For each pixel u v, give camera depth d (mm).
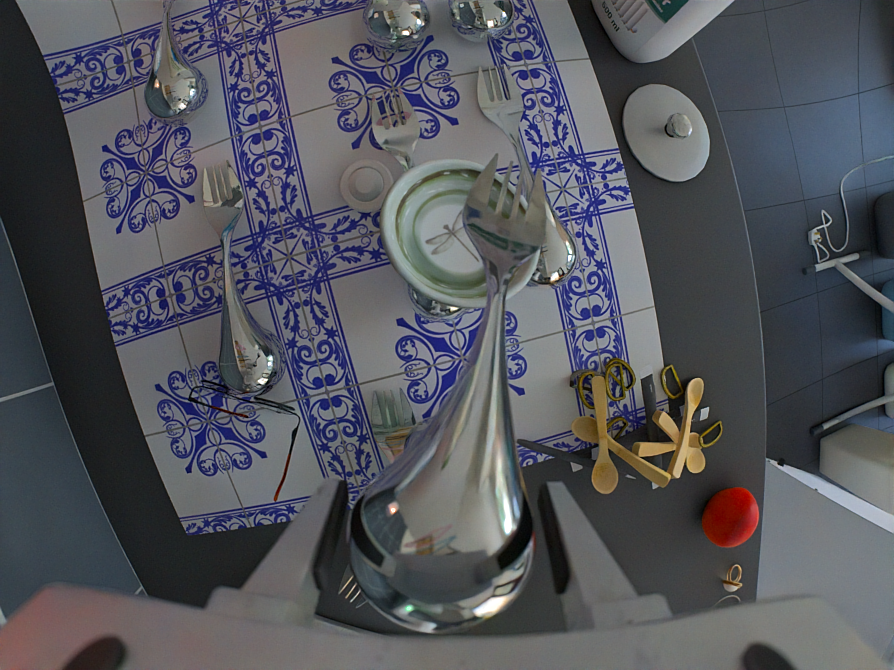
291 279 325
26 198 299
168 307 321
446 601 91
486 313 138
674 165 324
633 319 345
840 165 1304
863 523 849
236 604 71
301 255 323
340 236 323
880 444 1268
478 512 97
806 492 1025
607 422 355
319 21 297
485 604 94
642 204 333
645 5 243
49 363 320
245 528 351
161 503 344
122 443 334
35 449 286
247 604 71
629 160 328
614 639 50
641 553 379
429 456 106
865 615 799
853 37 1240
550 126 320
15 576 250
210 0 286
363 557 98
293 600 75
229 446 339
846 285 1374
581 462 339
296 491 348
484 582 93
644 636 50
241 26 292
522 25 307
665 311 347
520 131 320
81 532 306
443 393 343
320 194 318
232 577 357
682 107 317
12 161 294
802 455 1462
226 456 340
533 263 275
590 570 85
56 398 320
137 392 328
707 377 358
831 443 1393
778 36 1223
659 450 333
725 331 353
